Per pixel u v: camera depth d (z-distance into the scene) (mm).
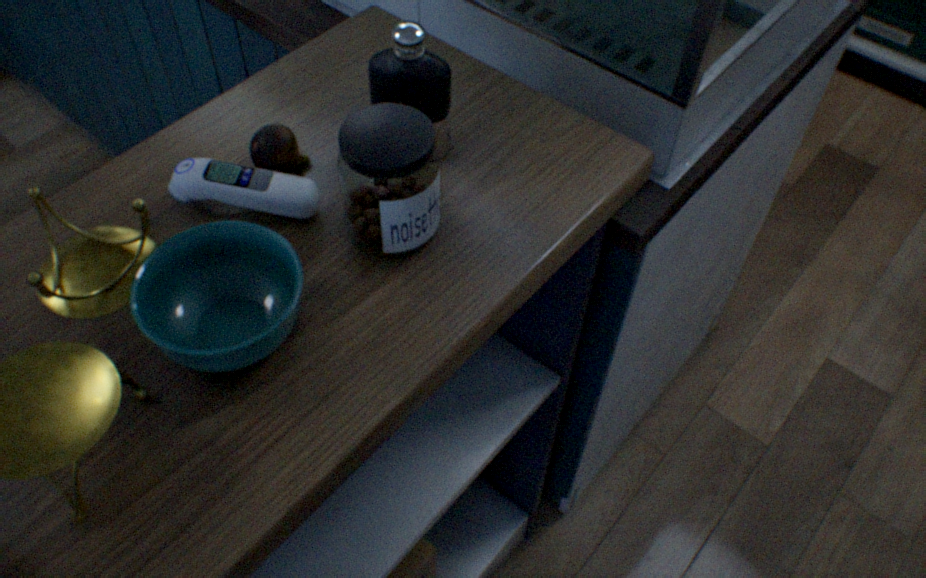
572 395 1296
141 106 1811
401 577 1151
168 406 610
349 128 649
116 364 633
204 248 657
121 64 1739
